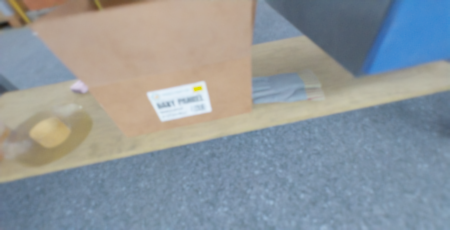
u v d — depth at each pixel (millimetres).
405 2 265
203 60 438
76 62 387
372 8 312
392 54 327
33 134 580
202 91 500
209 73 466
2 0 2240
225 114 577
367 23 327
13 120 714
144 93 476
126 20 342
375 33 316
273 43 893
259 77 655
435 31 308
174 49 403
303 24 530
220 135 558
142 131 570
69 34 344
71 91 810
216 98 526
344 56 398
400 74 631
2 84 847
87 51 374
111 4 582
